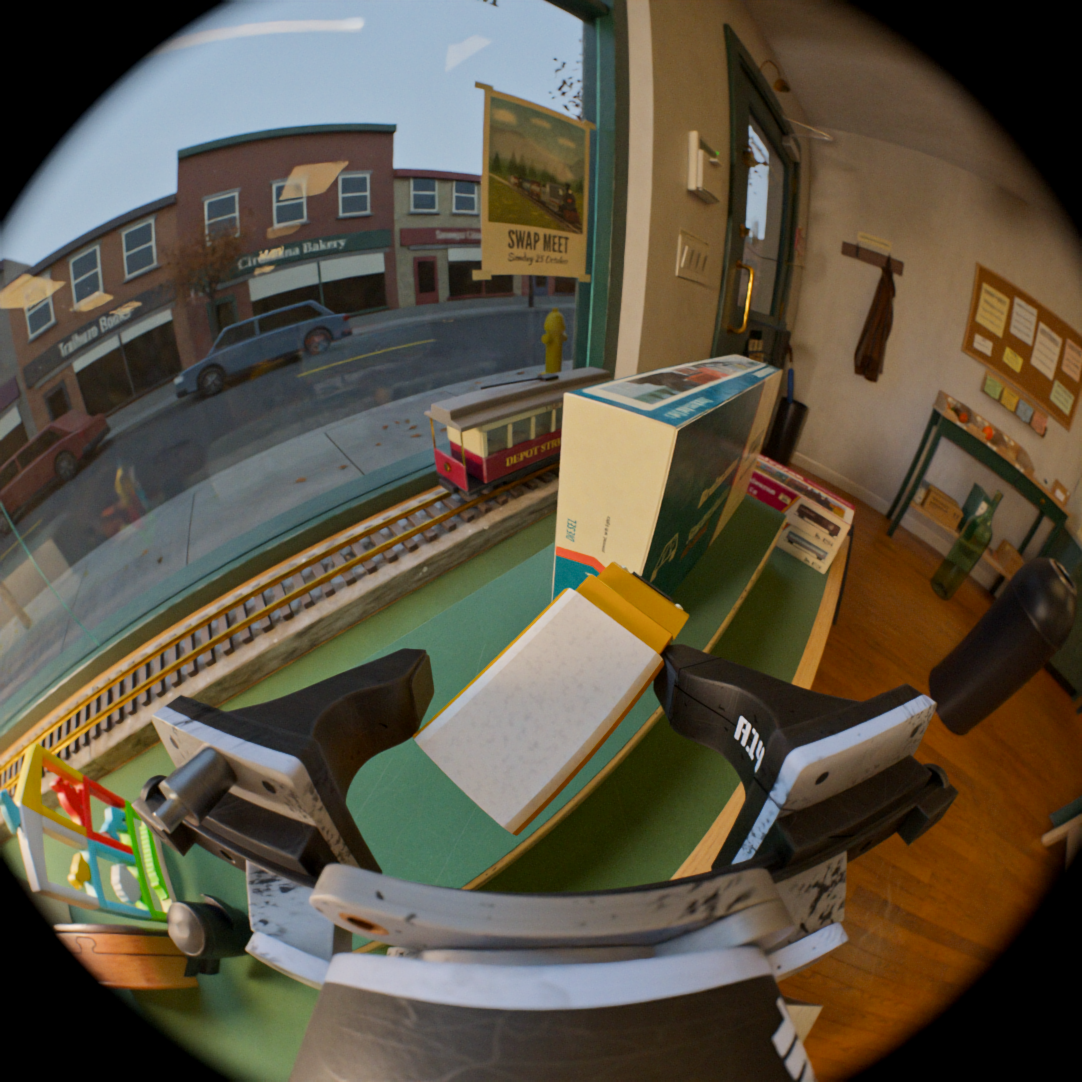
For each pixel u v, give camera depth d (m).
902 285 1.042
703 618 0.316
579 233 0.589
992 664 0.502
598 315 0.735
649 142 0.428
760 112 0.507
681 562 0.300
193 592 0.393
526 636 0.107
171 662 0.280
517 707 0.093
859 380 1.614
